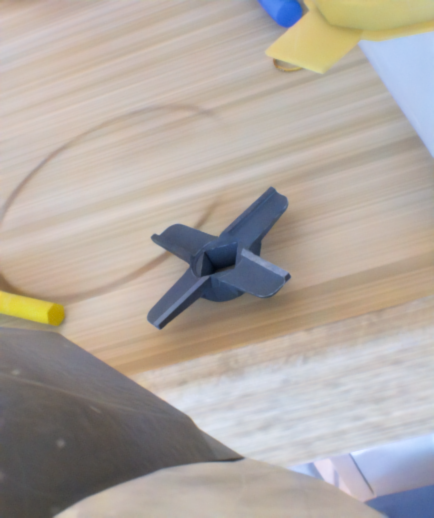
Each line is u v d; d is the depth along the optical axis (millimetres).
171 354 353
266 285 343
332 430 315
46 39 519
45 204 434
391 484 1048
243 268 352
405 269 337
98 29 506
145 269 384
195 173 409
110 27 502
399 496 952
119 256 395
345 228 359
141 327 367
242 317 352
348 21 276
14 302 389
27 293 402
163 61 467
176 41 473
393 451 1020
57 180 441
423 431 314
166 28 483
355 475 1046
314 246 359
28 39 526
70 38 510
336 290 343
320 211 369
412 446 1014
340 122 395
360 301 336
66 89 483
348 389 305
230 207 388
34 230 425
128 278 385
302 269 355
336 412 311
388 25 270
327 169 381
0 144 475
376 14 269
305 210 372
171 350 355
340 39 276
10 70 513
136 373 354
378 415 311
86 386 51
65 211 425
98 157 440
